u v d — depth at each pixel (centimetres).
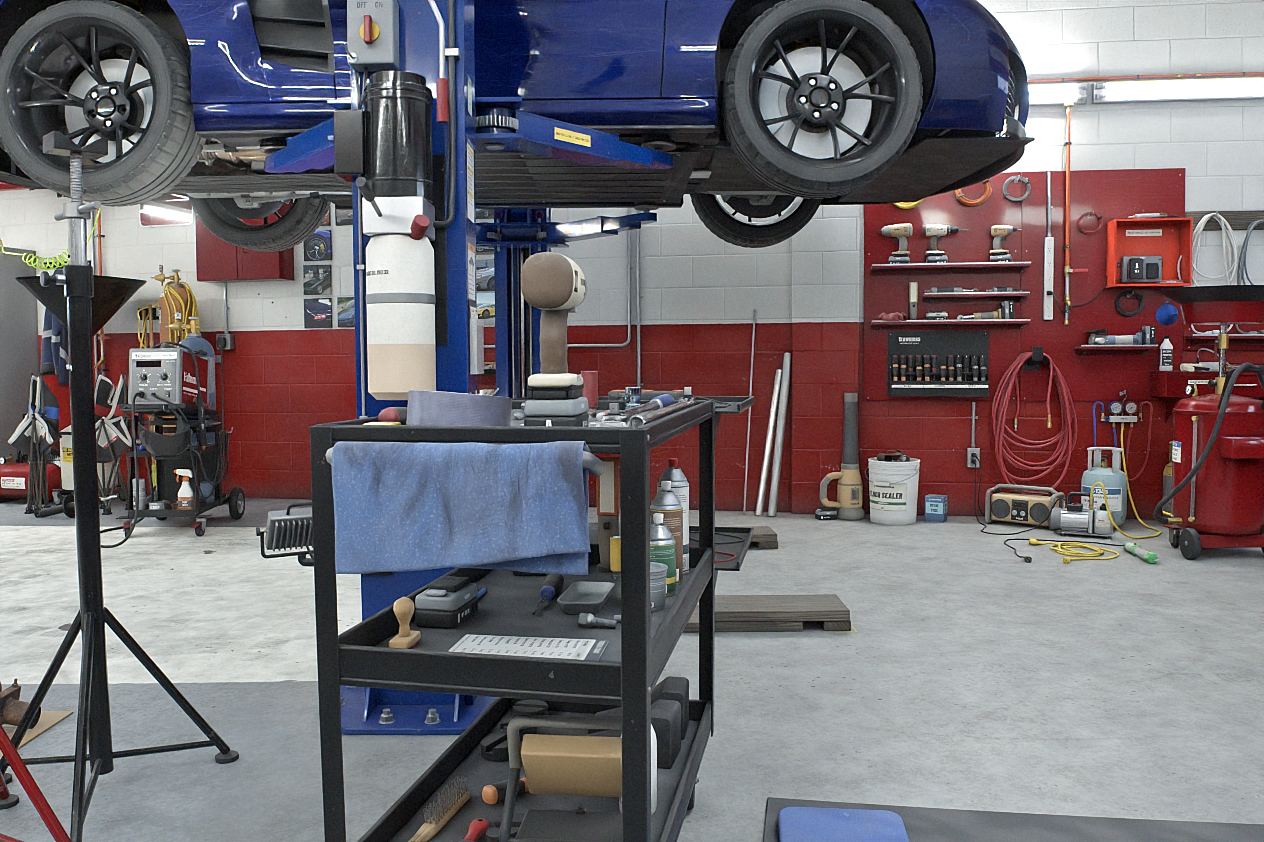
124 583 412.6
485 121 277.3
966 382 562.8
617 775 139.2
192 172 448.8
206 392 557.3
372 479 120.6
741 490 606.6
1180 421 455.4
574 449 116.0
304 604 378.3
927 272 574.4
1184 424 452.5
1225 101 537.2
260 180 399.1
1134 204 549.0
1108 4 546.5
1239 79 527.5
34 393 606.2
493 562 117.7
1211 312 440.7
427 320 241.0
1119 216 551.1
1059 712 256.4
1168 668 290.5
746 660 306.2
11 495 645.2
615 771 138.5
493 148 284.3
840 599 382.7
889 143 322.7
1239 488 437.0
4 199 703.1
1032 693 271.7
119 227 684.2
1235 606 361.1
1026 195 557.8
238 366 671.4
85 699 193.4
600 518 198.8
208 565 450.3
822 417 588.1
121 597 387.8
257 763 227.1
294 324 660.8
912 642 323.3
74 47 322.8
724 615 337.3
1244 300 432.7
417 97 235.4
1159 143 545.8
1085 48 550.6
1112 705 260.6
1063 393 550.4
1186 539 447.6
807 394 589.0
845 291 580.8
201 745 223.7
